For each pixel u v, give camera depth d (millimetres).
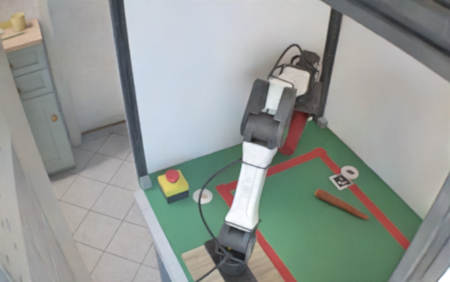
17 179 434
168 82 1083
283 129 813
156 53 1010
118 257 1899
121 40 917
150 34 968
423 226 220
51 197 872
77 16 2086
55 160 2171
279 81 867
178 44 1023
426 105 995
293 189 1215
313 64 1081
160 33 979
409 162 1115
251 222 886
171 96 1117
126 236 1992
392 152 1170
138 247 1945
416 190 1118
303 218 1133
